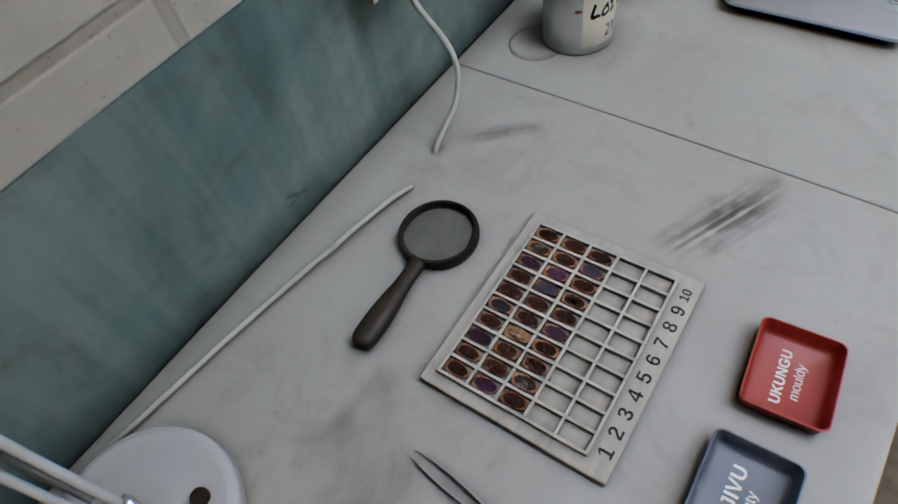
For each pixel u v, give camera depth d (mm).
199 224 546
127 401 560
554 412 488
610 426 480
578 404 494
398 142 711
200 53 473
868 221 564
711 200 603
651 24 776
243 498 488
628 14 795
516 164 666
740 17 762
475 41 804
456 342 536
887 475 1195
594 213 613
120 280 499
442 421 509
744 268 554
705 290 546
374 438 508
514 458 483
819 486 440
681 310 529
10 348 440
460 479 479
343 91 634
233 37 492
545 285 558
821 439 459
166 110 469
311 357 561
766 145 634
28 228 416
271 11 513
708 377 500
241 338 584
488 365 521
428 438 502
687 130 662
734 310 531
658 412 489
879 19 700
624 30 776
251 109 541
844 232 561
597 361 509
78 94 408
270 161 588
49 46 380
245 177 569
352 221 650
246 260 618
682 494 451
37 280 437
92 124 424
